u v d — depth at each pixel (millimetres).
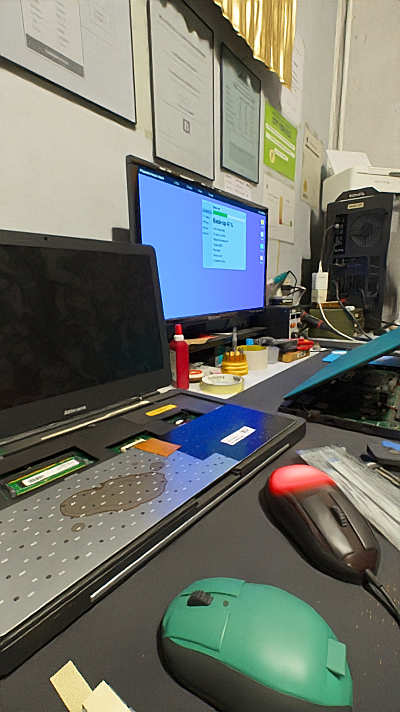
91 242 482
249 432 391
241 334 915
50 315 438
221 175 945
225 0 794
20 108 519
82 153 607
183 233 697
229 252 842
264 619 165
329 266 1211
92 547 222
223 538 265
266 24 940
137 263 544
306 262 1534
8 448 378
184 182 682
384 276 1151
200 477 300
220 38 876
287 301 1057
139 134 703
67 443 395
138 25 671
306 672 147
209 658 160
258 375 755
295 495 266
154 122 717
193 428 407
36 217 555
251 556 247
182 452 348
